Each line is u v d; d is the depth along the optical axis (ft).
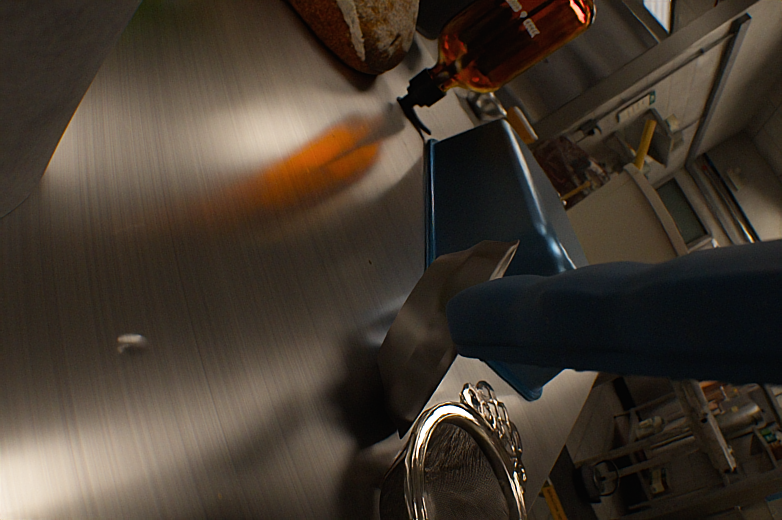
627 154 9.531
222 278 0.426
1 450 0.203
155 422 0.295
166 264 0.378
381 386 0.542
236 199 0.503
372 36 1.016
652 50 7.297
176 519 0.266
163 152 0.440
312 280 0.543
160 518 0.258
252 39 0.744
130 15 0.214
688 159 15.591
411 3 1.074
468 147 1.142
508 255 0.428
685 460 11.131
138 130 0.424
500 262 0.421
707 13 6.703
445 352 0.384
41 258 0.281
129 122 0.418
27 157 0.230
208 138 0.514
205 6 0.666
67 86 0.207
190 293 0.385
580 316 0.198
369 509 0.414
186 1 0.625
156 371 0.318
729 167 15.739
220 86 0.589
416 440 0.391
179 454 0.296
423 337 0.400
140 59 0.475
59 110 0.221
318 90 0.861
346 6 0.963
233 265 0.448
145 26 0.511
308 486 0.374
